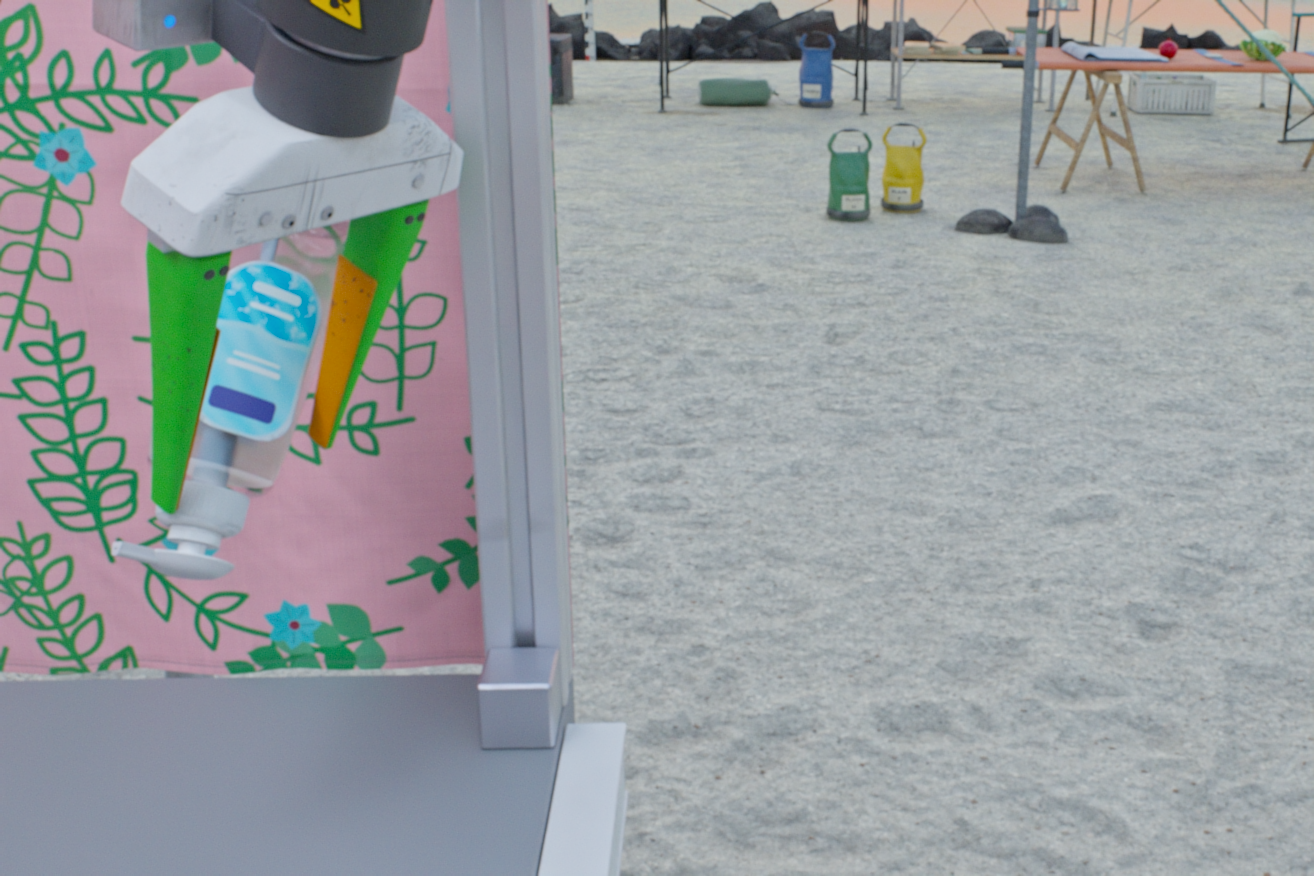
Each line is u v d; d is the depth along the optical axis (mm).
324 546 799
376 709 784
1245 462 3403
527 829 688
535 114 689
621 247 5252
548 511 753
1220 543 2976
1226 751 2255
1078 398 3804
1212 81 8586
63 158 726
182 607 803
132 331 755
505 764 738
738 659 2489
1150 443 3506
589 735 771
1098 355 4160
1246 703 2390
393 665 824
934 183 6512
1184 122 8399
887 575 2805
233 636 808
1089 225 5767
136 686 801
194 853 666
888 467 3325
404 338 765
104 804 699
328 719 774
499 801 709
